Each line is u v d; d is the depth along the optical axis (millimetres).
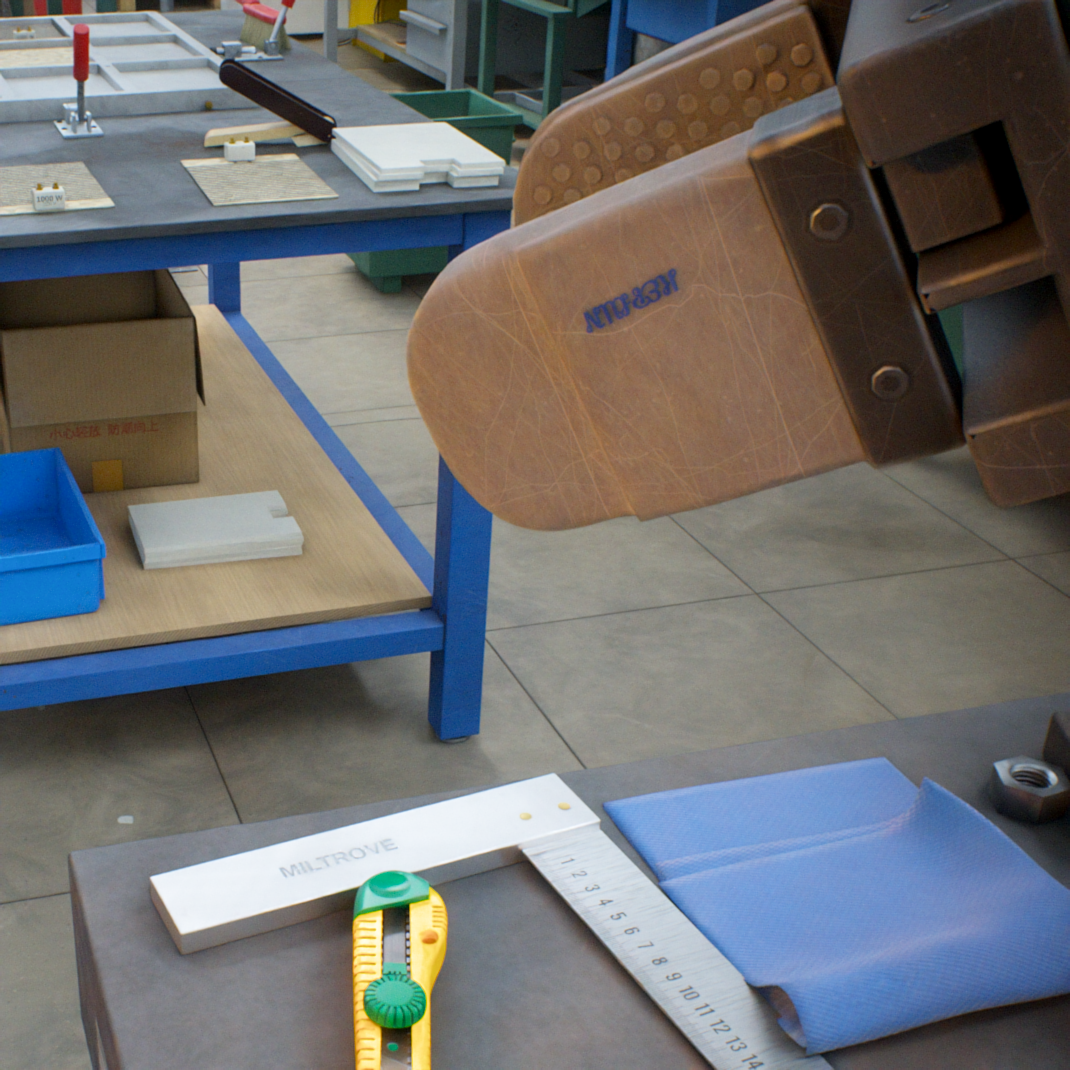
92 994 684
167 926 674
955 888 683
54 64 2571
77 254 1864
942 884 688
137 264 1888
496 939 669
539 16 5719
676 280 183
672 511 199
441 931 648
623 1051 611
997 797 744
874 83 158
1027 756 785
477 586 2212
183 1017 629
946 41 154
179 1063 607
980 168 166
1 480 2468
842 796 753
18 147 2178
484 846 705
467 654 2261
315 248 1934
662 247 181
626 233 182
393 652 2234
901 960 621
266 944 667
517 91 5787
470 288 194
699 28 4173
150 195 1940
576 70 6144
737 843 721
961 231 170
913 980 614
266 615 2226
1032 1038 615
